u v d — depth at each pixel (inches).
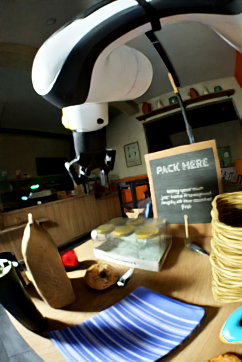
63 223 85.56
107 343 3.77
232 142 189.41
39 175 159.05
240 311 2.22
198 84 91.93
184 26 32.40
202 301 6.08
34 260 7.37
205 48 47.21
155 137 253.52
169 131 234.81
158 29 2.19
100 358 2.10
